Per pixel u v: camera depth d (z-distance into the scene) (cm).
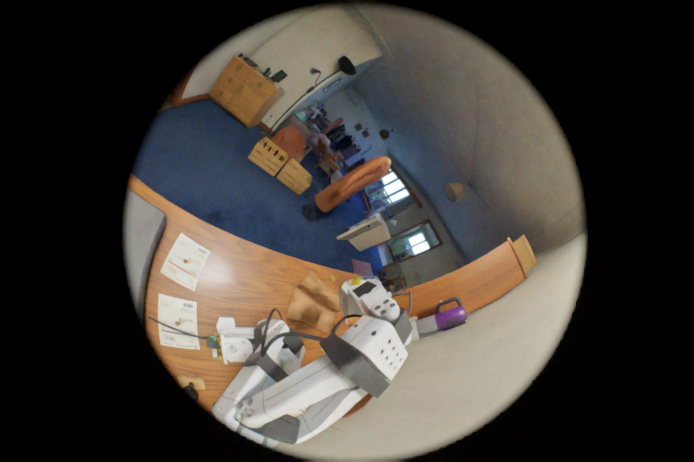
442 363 19.9
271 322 13.1
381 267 372.8
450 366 16.7
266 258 25.1
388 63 75.4
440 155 166.7
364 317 8.7
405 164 423.8
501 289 37.5
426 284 67.5
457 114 71.3
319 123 269.0
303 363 18.1
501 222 89.3
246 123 89.9
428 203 381.8
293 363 8.2
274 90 68.8
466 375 10.0
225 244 17.0
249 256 21.3
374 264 328.0
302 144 167.0
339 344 6.3
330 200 143.6
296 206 154.3
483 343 17.2
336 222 239.2
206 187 52.0
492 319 25.8
